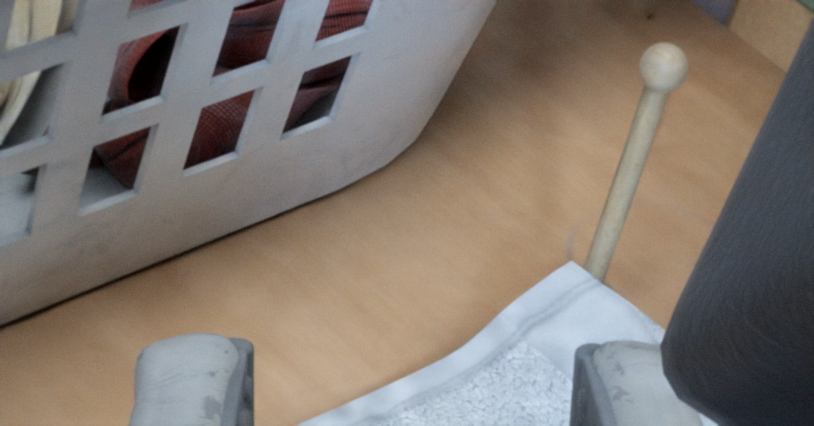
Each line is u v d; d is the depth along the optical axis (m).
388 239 0.599
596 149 0.651
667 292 0.604
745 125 0.677
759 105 0.688
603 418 0.216
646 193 0.639
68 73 0.471
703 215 0.635
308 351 0.557
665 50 0.502
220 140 0.570
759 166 0.088
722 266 0.084
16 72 0.457
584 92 0.674
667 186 0.643
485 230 0.610
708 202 0.641
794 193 0.079
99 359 0.539
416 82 0.589
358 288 0.580
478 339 0.555
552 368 0.545
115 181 0.590
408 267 0.591
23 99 0.565
